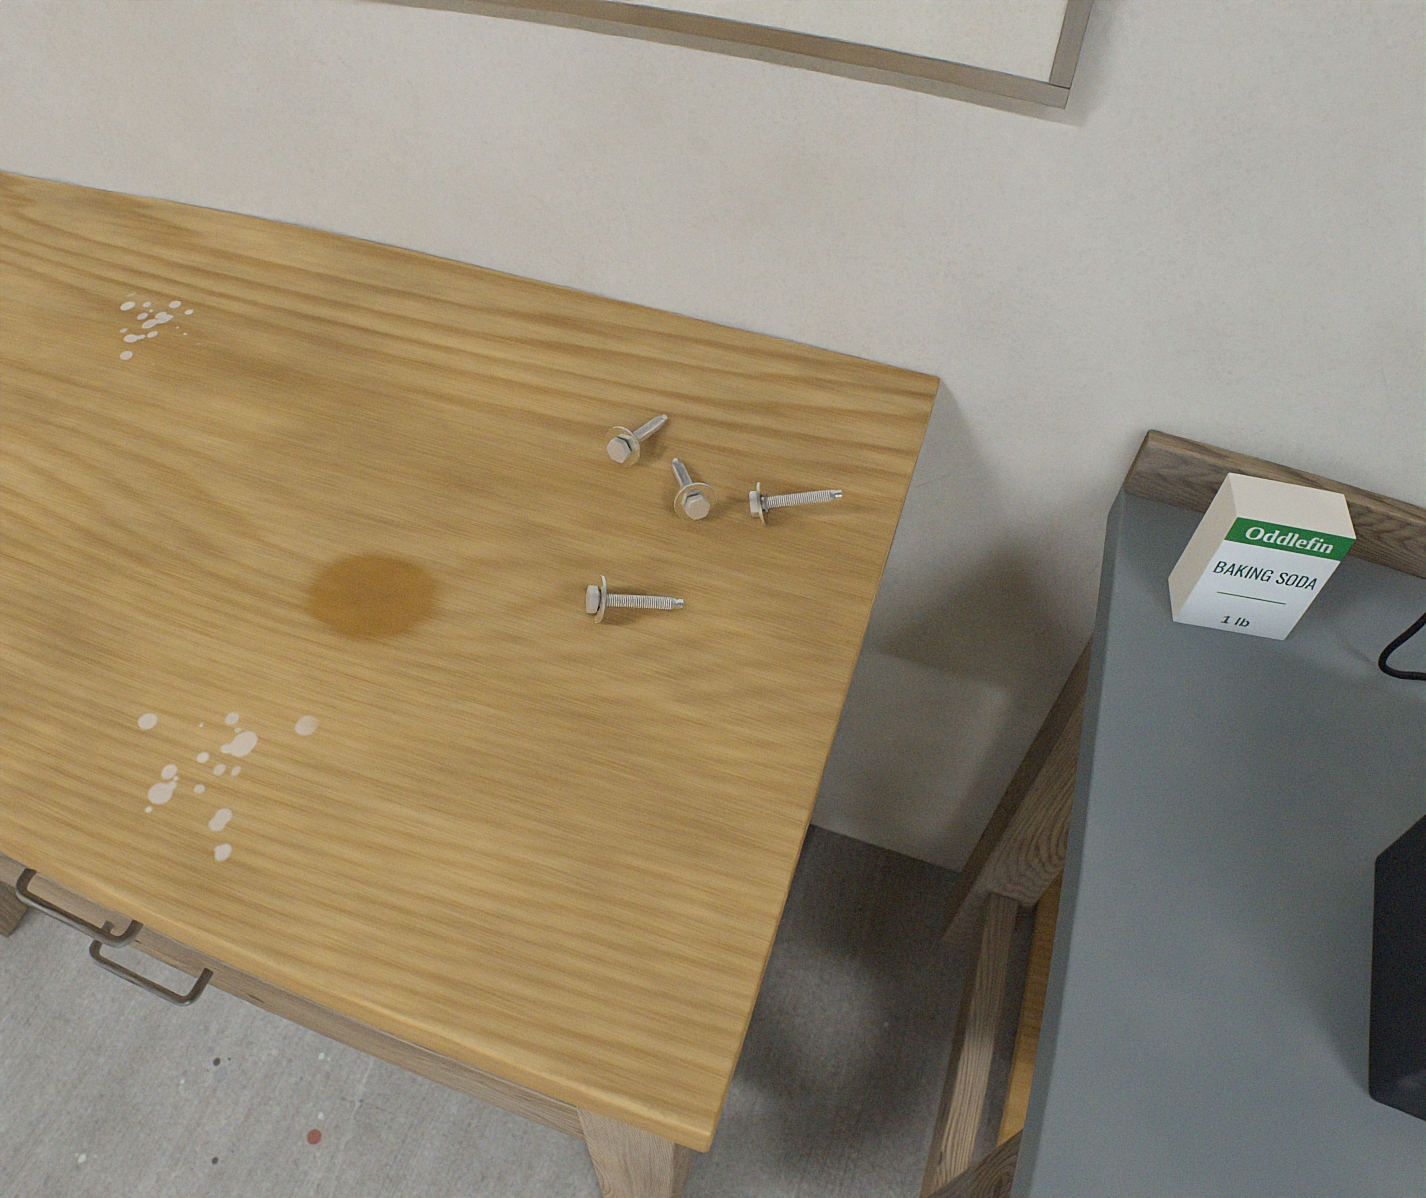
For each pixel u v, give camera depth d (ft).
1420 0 1.856
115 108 3.114
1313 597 2.447
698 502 2.439
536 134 2.745
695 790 2.043
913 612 3.675
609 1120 2.476
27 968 4.435
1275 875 2.177
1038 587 3.382
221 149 3.117
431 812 1.993
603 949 1.839
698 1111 1.675
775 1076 4.344
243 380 2.761
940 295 2.710
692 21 2.313
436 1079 3.095
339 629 2.257
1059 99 2.176
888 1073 4.365
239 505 2.475
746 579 2.390
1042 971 3.942
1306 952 2.064
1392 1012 1.882
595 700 2.166
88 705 2.107
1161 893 2.148
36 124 3.269
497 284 3.070
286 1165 4.011
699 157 2.643
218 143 3.103
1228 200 2.270
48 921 4.585
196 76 2.929
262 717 2.110
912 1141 4.190
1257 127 2.123
